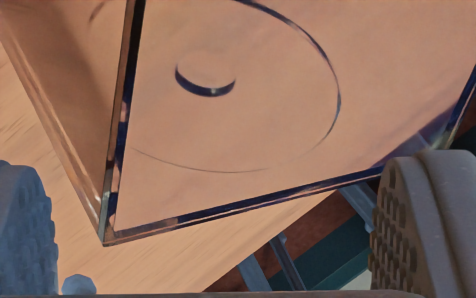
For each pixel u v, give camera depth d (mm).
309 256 2581
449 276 105
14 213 121
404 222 119
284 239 2397
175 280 346
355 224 2548
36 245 130
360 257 2514
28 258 125
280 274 2605
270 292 61
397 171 124
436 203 116
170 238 325
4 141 258
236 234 341
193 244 334
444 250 109
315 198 345
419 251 110
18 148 263
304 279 2566
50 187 280
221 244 341
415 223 113
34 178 133
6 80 243
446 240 110
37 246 133
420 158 126
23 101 251
